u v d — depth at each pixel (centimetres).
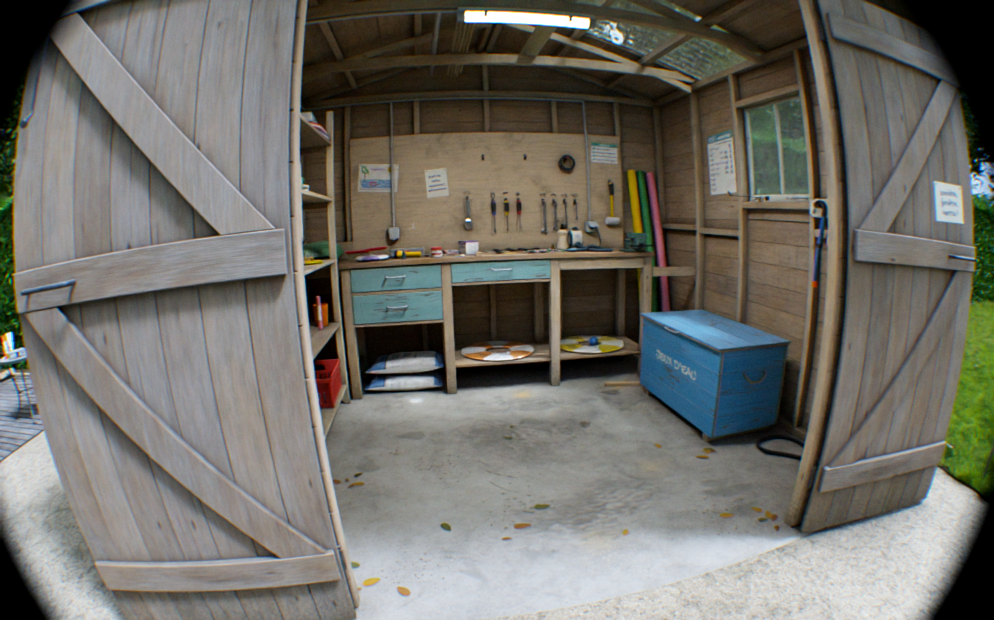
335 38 218.0
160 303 84.6
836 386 122.7
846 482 125.3
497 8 177.0
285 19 82.1
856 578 103.3
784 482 171.2
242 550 99.7
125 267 78.2
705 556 135.9
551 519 169.0
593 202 347.7
